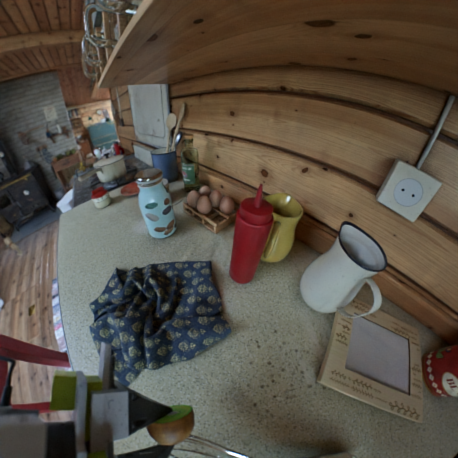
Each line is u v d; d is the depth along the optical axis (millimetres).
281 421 120
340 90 185
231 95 354
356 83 160
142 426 69
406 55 59
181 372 177
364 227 267
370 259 190
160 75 331
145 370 172
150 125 746
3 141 1083
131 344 178
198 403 144
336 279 190
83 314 220
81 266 303
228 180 534
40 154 1629
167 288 276
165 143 710
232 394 155
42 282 987
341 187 276
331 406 123
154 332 204
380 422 82
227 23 103
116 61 173
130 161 962
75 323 203
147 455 57
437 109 88
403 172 154
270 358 196
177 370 179
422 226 167
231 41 148
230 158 478
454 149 90
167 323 213
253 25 103
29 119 1259
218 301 271
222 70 313
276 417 125
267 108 309
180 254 357
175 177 638
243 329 235
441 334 138
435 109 90
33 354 171
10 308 698
